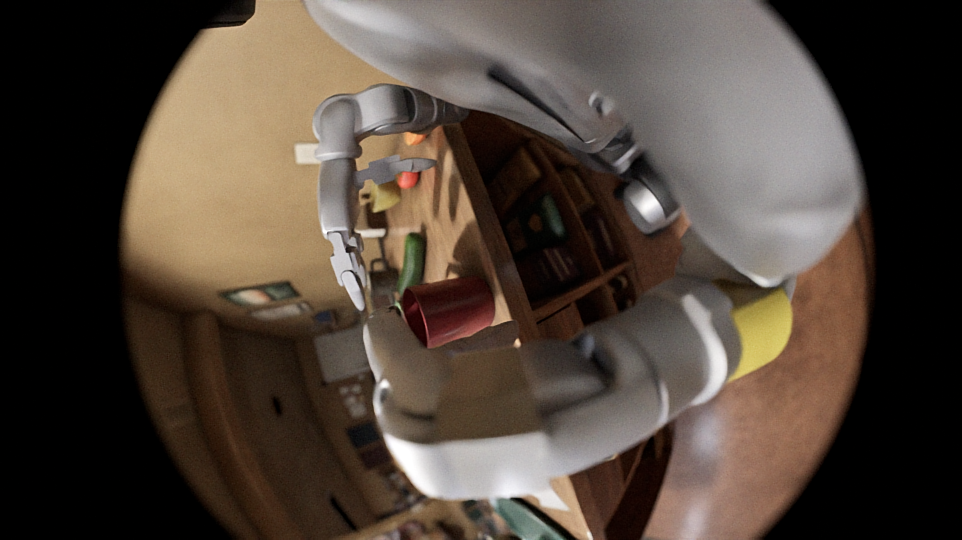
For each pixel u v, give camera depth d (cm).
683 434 64.3
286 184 40.8
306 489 100.0
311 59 17.6
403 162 19.4
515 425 5.2
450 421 5.4
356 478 257.0
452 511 109.3
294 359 281.8
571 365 6.8
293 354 285.0
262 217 44.2
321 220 15.2
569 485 19.6
